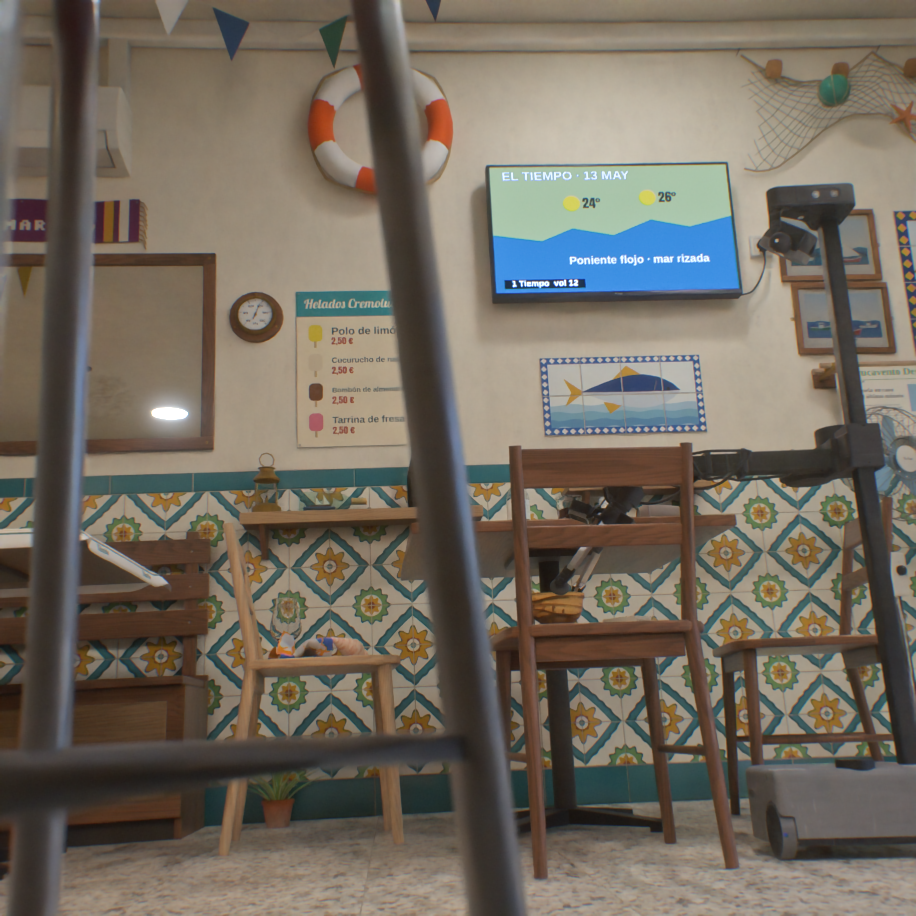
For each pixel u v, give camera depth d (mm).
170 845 2810
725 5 4089
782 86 4190
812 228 2436
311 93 4048
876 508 2226
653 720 2334
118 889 2026
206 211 3892
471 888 369
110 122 3737
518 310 3871
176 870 2259
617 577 3634
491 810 371
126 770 234
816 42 4200
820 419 3836
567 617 2114
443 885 1833
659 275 3837
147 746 459
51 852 477
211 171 3935
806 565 3690
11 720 2995
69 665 494
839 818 1974
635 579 3637
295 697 3460
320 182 3954
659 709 2341
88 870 2369
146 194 3893
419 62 4114
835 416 3843
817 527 3729
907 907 1490
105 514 3577
